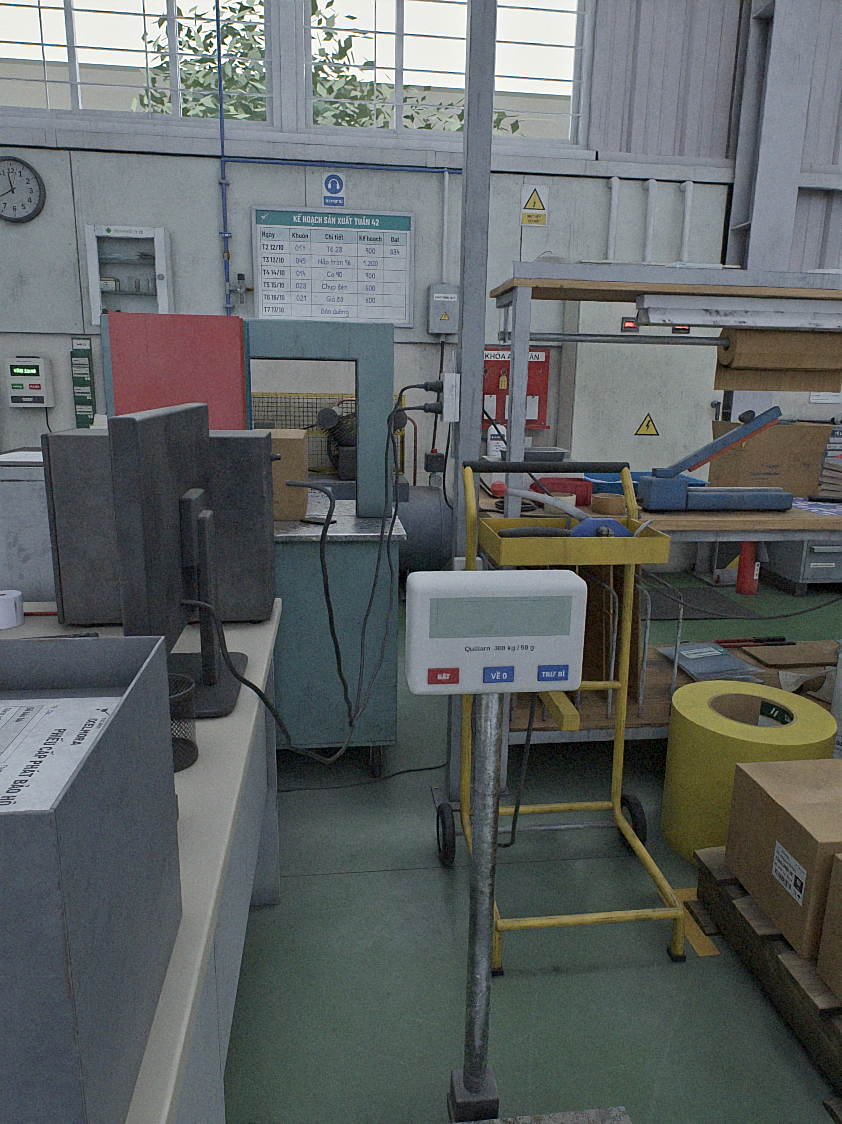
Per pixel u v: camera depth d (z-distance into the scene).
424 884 1.871
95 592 1.410
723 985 1.574
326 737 2.292
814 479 2.633
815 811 1.487
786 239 4.301
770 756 1.816
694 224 4.504
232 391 1.753
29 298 4.161
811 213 4.766
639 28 4.406
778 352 2.197
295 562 2.159
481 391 1.964
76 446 1.348
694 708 2.000
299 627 2.204
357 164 4.222
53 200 4.068
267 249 4.236
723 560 4.704
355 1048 1.409
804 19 4.047
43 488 1.562
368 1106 1.297
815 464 2.621
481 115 1.815
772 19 4.247
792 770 1.645
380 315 4.389
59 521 1.374
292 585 2.173
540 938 1.697
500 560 1.587
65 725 0.548
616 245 4.477
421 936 1.696
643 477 2.248
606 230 4.450
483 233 1.876
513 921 1.574
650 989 1.560
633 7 4.402
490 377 4.569
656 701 2.454
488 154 1.836
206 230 4.191
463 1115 1.207
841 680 2.085
